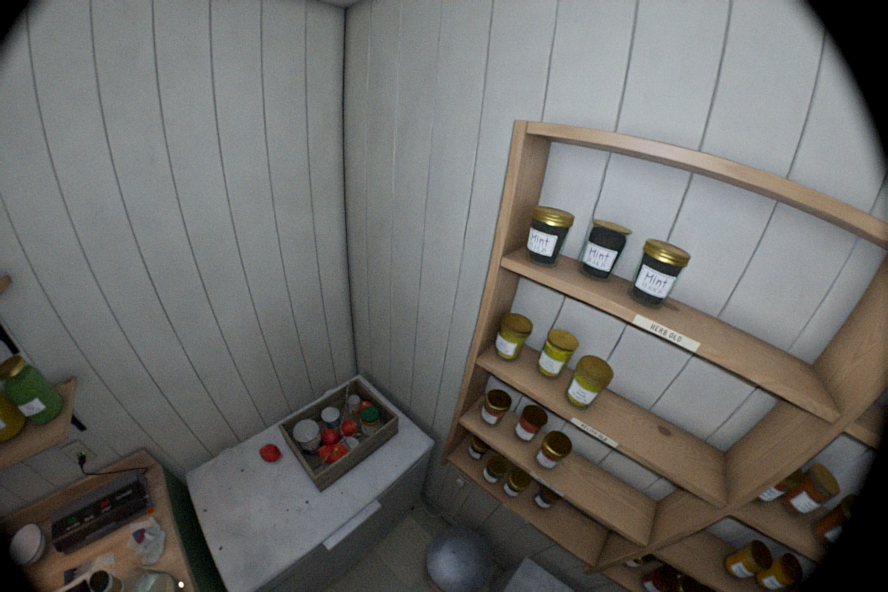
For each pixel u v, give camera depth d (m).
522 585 0.798
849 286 0.172
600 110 0.372
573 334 0.553
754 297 0.287
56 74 0.265
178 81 0.468
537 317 0.606
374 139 0.780
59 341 0.445
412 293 0.903
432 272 0.803
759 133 0.220
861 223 0.110
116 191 0.468
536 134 0.358
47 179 0.336
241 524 0.696
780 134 0.199
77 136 0.354
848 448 0.173
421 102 0.617
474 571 0.939
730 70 0.215
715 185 0.291
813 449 0.169
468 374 0.637
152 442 0.730
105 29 0.295
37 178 0.317
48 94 0.271
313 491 0.847
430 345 0.929
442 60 0.532
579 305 0.524
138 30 0.346
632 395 0.488
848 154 0.136
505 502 0.721
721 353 0.261
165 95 0.462
